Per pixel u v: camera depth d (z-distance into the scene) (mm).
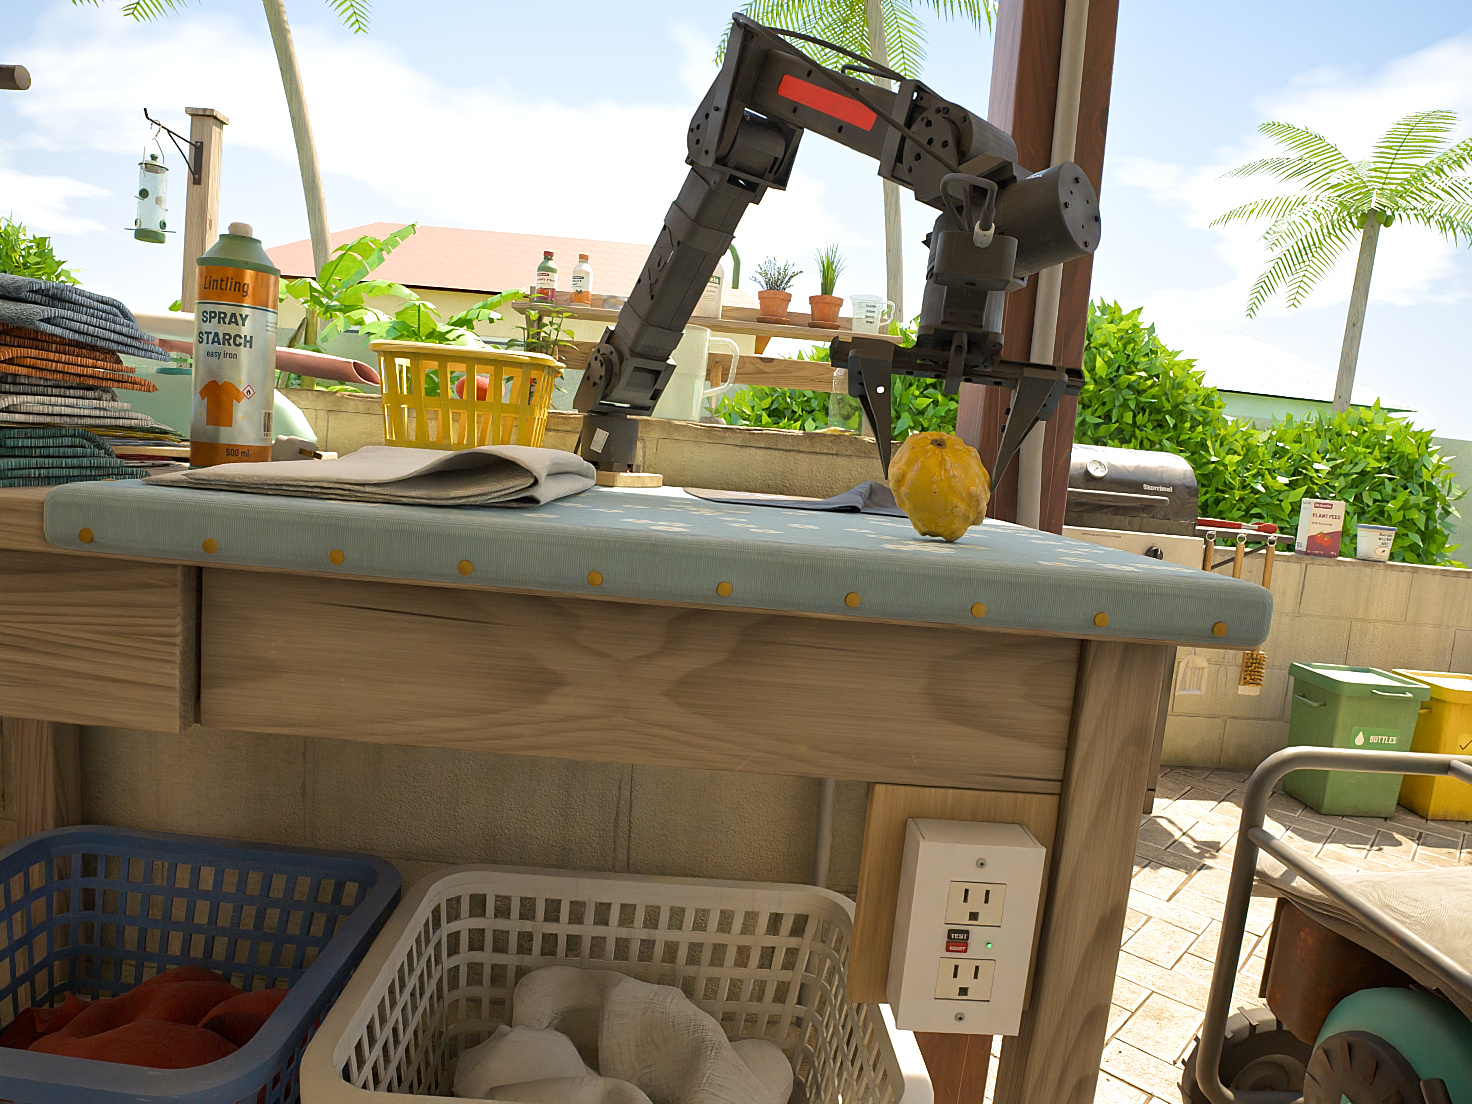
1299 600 2909
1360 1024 920
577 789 1110
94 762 1090
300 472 510
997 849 517
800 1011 996
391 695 535
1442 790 2575
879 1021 789
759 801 1119
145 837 973
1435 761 1084
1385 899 896
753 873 1129
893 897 558
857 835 1127
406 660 533
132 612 507
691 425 1070
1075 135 1030
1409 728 2541
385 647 532
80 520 460
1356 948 992
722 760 545
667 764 544
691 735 543
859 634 539
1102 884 550
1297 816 2568
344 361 1058
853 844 1128
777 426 8544
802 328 2592
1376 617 2919
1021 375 580
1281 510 8581
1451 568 2942
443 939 956
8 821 1097
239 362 724
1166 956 1721
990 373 602
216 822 1103
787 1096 913
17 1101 632
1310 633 2919
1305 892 995
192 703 527
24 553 501
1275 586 2898
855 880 1133
